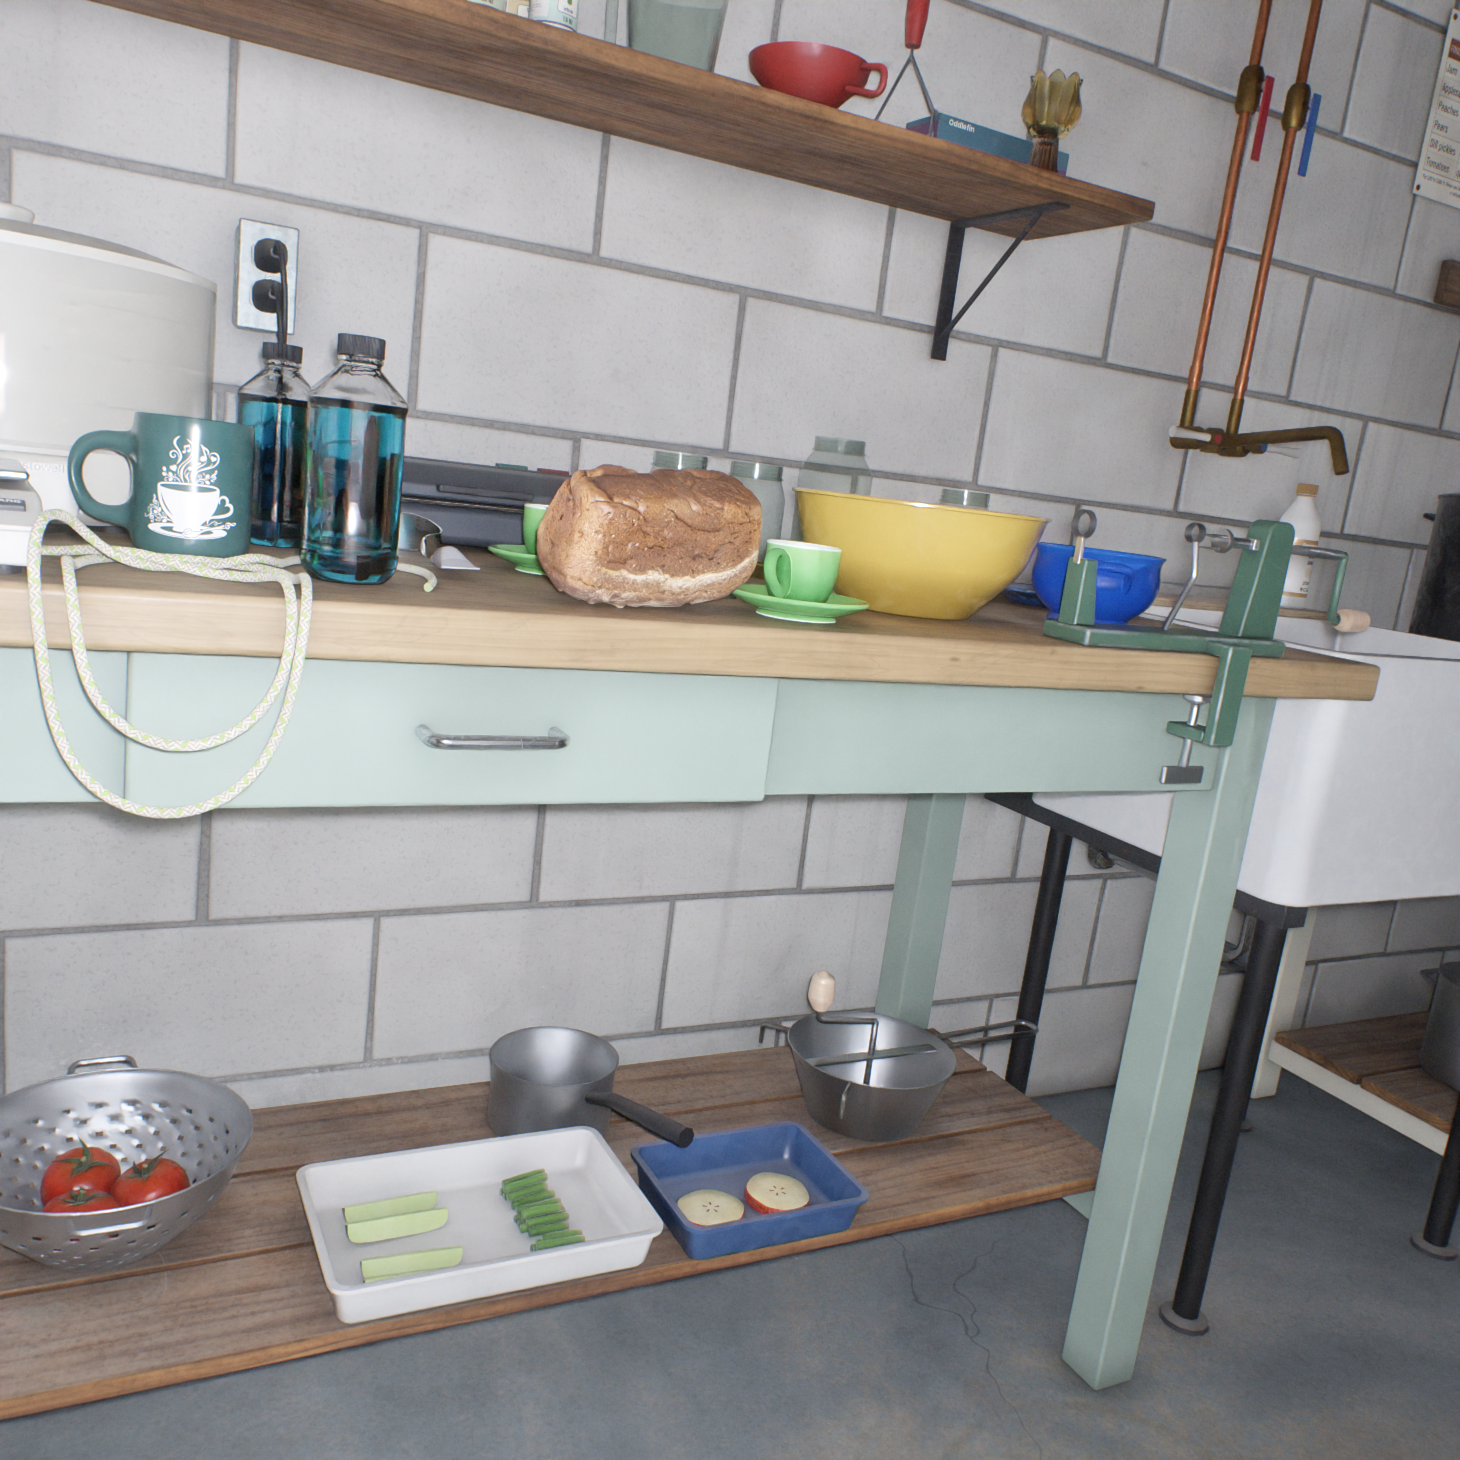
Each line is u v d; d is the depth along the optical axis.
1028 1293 1.627
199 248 1.294
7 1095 1.177
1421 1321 1.672
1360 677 1.268
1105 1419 1.416
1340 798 1.431
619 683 0.959
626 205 1.484
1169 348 1.911
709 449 1.610
